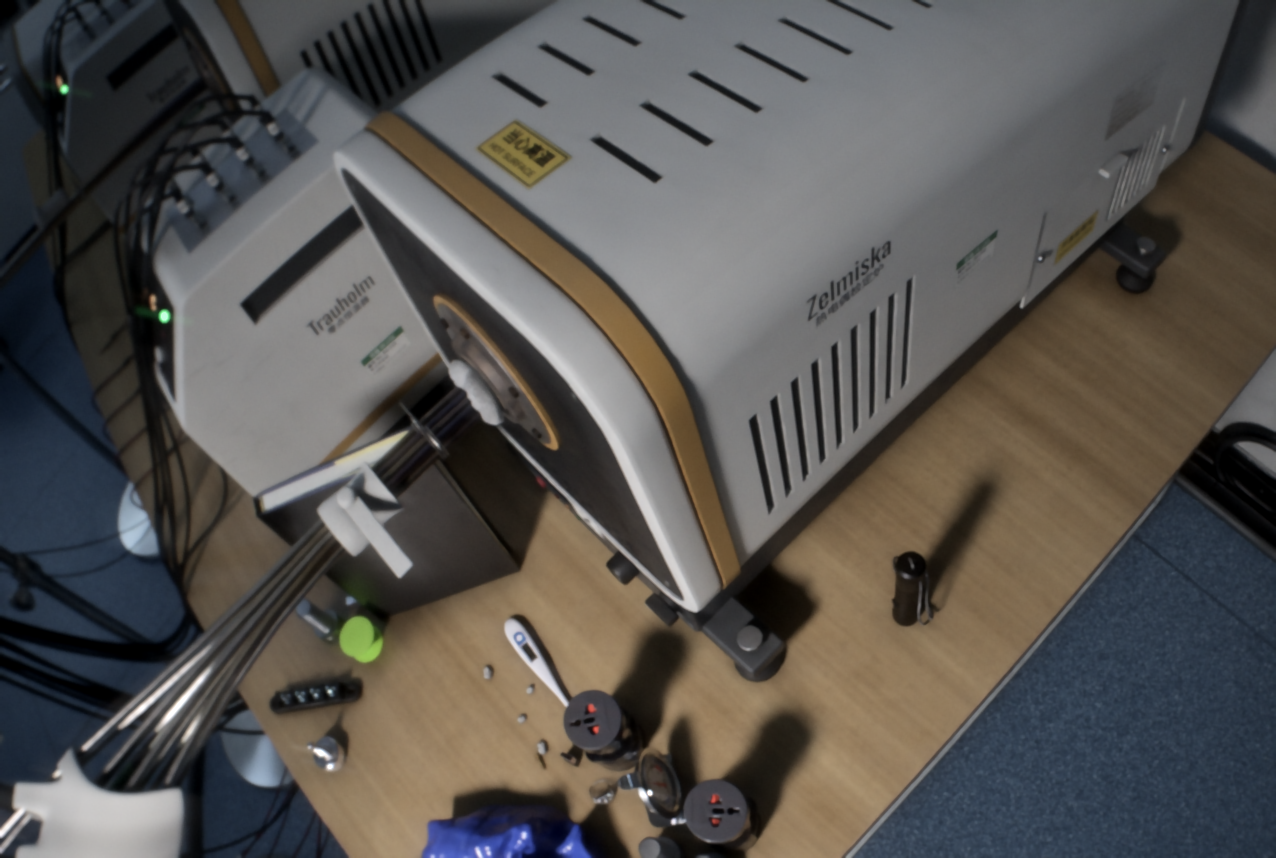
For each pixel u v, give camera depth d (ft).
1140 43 1.984
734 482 1.878
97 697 2.823
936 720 2.675
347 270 2.172
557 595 2.771
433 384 2.759
